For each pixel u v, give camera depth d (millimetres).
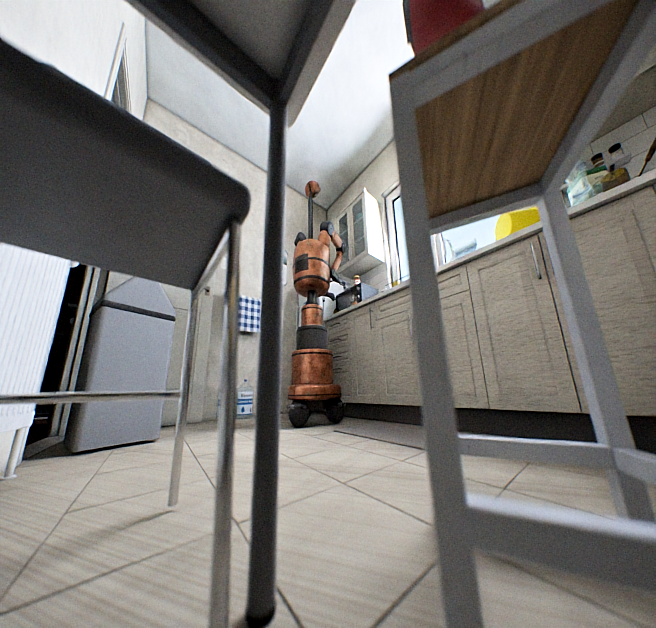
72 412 1191
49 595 316
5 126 226
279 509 531
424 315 255
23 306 658
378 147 2970
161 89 2357
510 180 508
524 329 1190
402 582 324
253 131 2756
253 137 2821
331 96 2443
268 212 388
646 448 895
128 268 486
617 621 264
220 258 416
